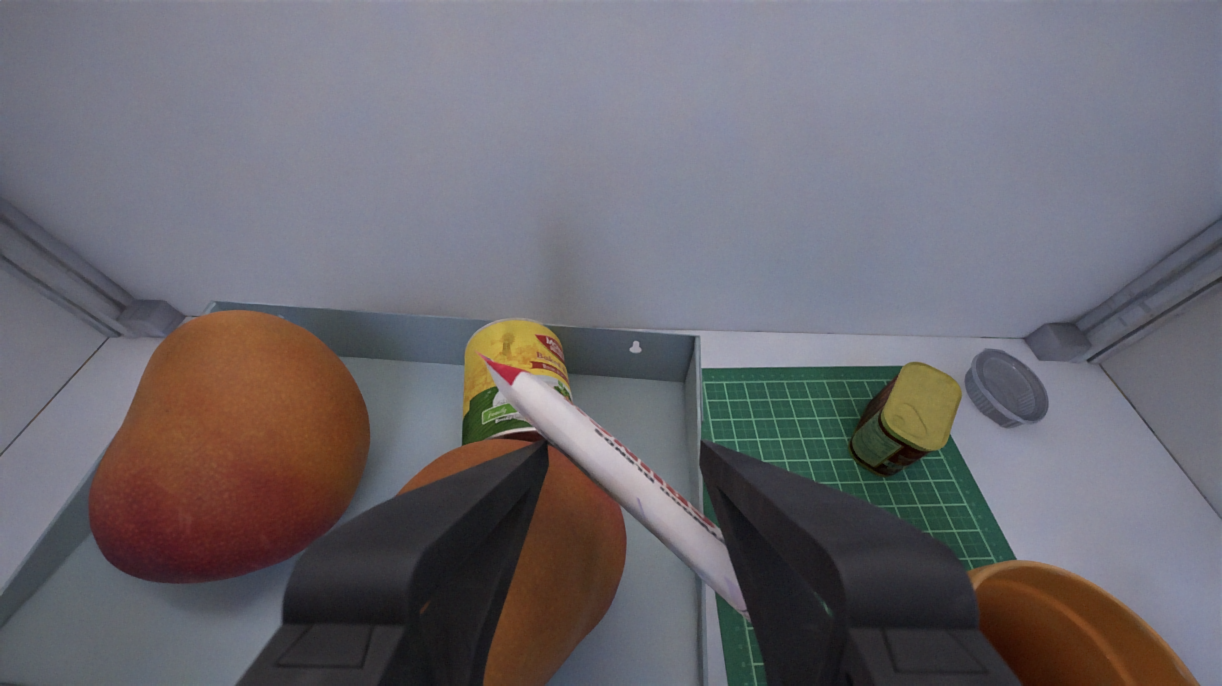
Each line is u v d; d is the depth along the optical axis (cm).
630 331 32.0
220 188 41.8
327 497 23.0
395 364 37.6
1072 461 47.7
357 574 6.5
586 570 17.1
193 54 32.4
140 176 40.9
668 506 11.8
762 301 53.3
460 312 56.2
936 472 46.4
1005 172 38.7
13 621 23.0
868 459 45.1
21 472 45.1
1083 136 35.9
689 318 56.2
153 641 22.5
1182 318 47.7
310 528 22.7
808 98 34.0
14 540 41.2
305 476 21.8
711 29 30.4
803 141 36.8
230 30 31.1
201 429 19.6
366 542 7.0
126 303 54.2
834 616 6.6
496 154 38.3
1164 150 36.7
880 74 32.5
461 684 8.7
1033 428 50.1
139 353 54.3
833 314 55.0
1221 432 44.4
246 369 20.9
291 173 40.3
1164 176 38.7
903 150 37.2
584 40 31.1
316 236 46.4
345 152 38.5
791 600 9.7
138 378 52.2
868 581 6.3
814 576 7.2
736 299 53.1
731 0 29.0
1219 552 42.3
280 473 20.9
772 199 41.5
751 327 57.5
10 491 43.9
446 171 39.8
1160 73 32.0
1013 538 42.8
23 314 47.7
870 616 6.2
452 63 32.5
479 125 36.3
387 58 32.3
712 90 33.6
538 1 29.3
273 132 37.1
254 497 20.4
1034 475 46.7
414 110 35.4
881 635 6.2
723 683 35.6
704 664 21.3
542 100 34.5
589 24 30.3
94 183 41.6
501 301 54.3
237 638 22.7
